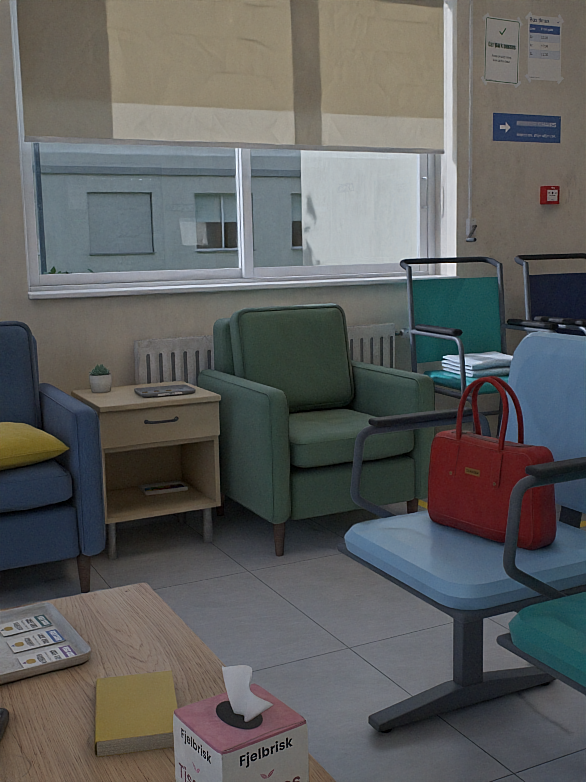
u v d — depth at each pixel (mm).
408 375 3384
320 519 3625
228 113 3798
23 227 3435
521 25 4337
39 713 1295
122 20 3560
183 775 1039
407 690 2223
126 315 3653
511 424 2168
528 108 4418
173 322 3745
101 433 3091
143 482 3592
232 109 3804
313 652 2442
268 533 3463
